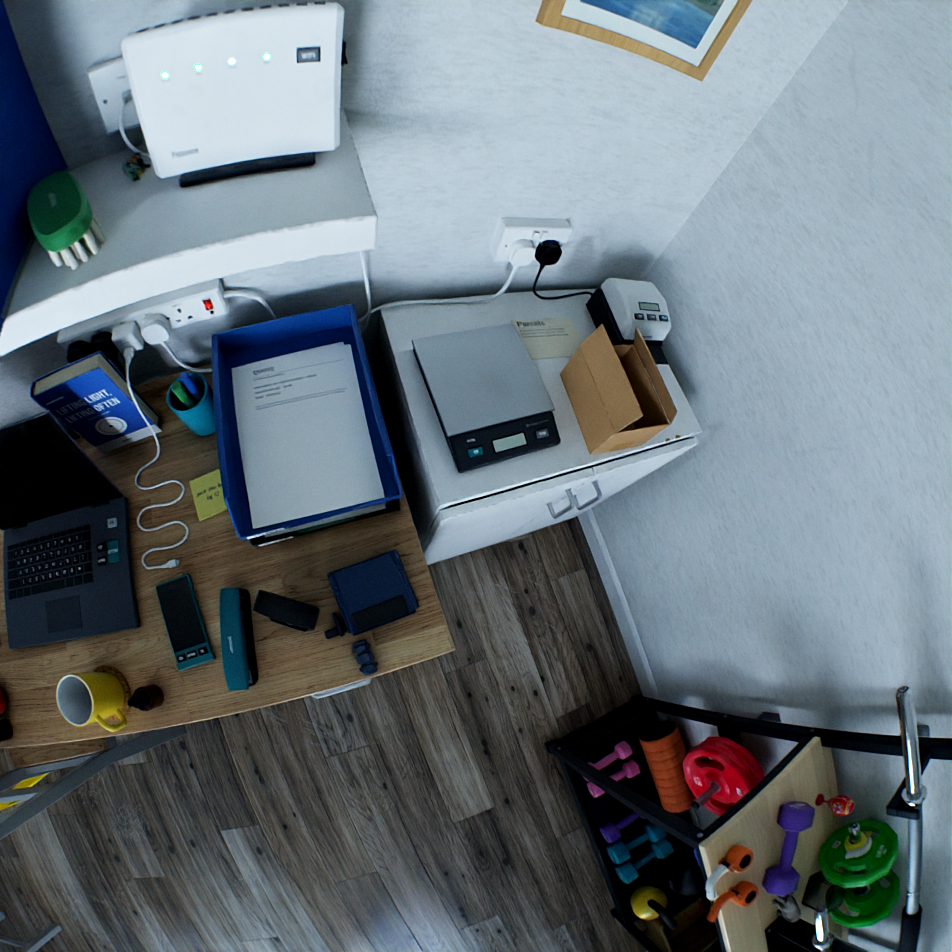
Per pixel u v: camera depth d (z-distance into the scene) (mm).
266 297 626
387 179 502
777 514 765
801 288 581
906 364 438
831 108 370
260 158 287
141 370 626
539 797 1186
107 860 679
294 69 220
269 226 273
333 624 598
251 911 784
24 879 464
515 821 1136
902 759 465
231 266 284
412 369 717
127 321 483
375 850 998
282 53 202
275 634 568
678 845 1098
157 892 698
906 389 449
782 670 794
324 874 919
